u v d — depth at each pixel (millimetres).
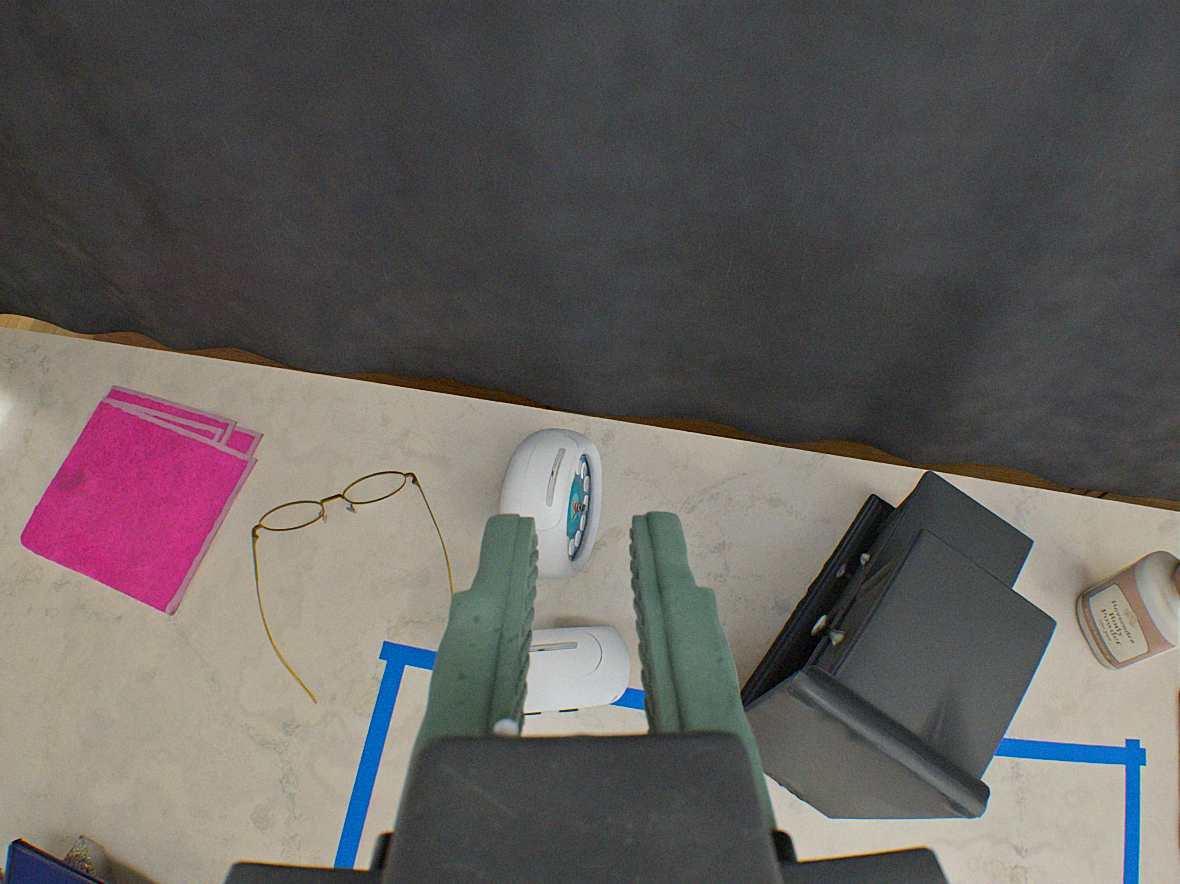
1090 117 321
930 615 362
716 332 541
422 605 577
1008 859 489
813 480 629
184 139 432
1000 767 521
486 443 641
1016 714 539
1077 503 620
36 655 547
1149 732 527
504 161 417
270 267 542
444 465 631
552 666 460
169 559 582
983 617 362
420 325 599
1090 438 560
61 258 590
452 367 649
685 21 330
